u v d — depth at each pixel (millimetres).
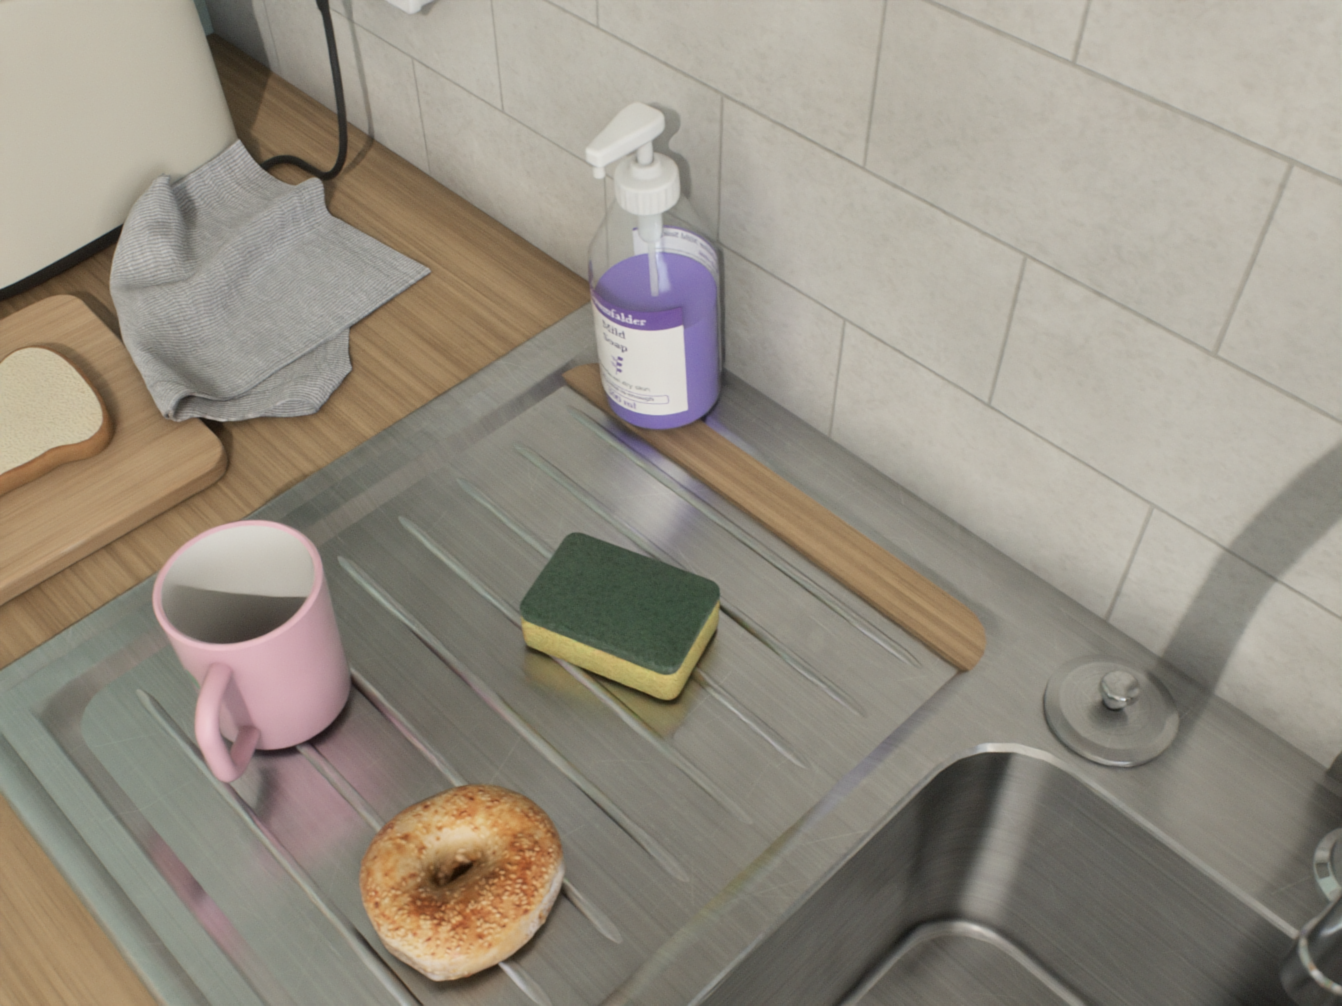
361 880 642
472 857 659
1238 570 662
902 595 773
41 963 644
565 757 715
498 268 972
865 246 731
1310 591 637
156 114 964
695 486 837
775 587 784
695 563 797
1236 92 529
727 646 758
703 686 740
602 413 880
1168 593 706
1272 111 523
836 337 791
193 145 1001
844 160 707
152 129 967
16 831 690
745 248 808
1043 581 772
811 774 705
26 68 876
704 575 791
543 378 894
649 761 712
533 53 858
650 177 740
